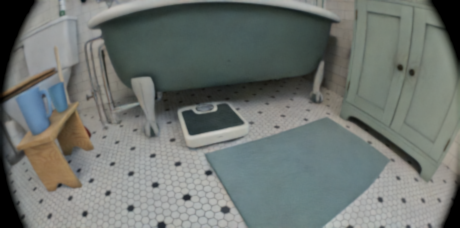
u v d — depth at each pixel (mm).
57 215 355
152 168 626
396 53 518
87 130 773
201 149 731
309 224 412
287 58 827
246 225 435
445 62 299
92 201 451
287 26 724
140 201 490
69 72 835
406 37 437
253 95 1218
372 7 537
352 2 872
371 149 666
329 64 1300
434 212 304
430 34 325
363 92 765
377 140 738
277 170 614
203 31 622
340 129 823
